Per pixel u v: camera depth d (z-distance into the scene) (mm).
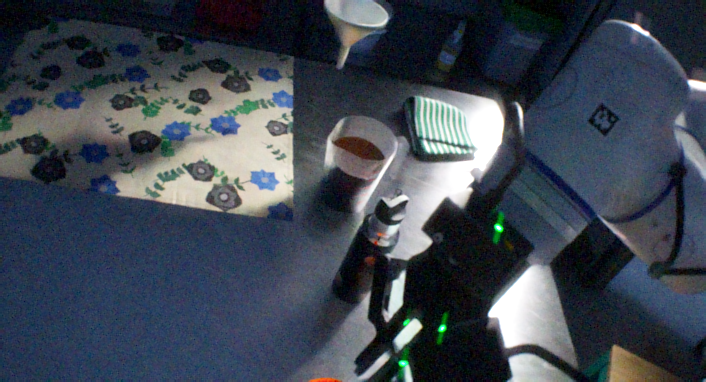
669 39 2085
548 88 483
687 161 471
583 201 453
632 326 2346
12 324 746
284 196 1049
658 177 456
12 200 874
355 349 892
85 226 889
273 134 1142
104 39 1184
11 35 2411
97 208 917
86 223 893
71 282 820
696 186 472
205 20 2521
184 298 864
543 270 1114
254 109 1173
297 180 1084
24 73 1056
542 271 1112
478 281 408
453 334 388
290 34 2477
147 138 1044
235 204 1006
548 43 2963
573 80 459
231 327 856
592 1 2616
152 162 1012
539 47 2700
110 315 808
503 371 406
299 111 1209
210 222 968
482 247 404
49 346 746
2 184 886
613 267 2325
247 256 946
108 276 847
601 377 1217
